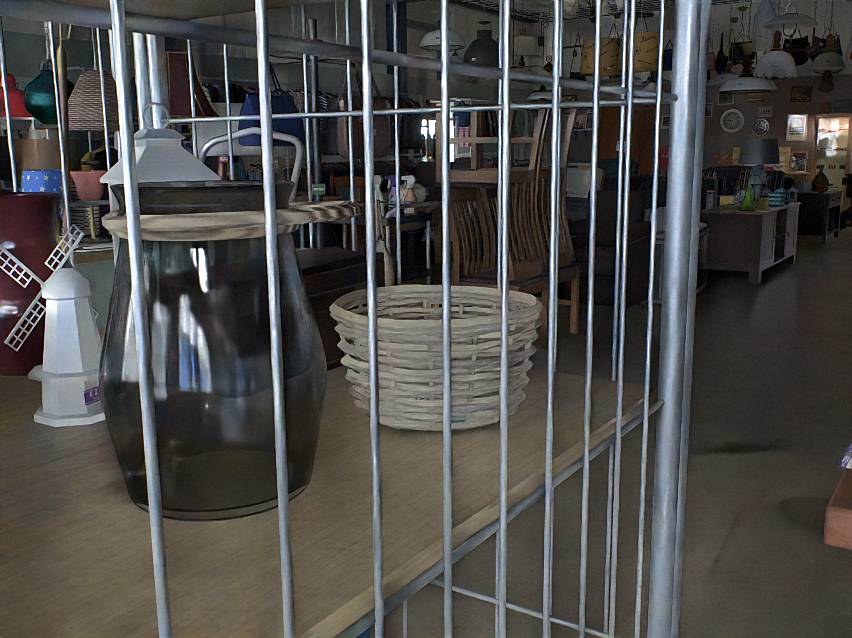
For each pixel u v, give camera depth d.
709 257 7.825
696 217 0.731
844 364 4.766
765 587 2.364
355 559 0.448
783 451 3.417
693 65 0.687
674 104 0.697
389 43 14.693
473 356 0.628
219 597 0.411
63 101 2.588
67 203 1.015
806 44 11.159
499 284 0.851
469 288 0.768
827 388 4.298
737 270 7.697
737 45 12.119
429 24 15.434
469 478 0.557
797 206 8.734
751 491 3.024
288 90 12.084
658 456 0.756
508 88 0.453
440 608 2.274
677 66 0.690
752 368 4.701
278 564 0.444
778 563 2.500
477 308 0.767
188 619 0.392
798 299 6.804
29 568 0.442
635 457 3.368
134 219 0.265
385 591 0.428
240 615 0.395
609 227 6.474
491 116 16.520
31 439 0.642
